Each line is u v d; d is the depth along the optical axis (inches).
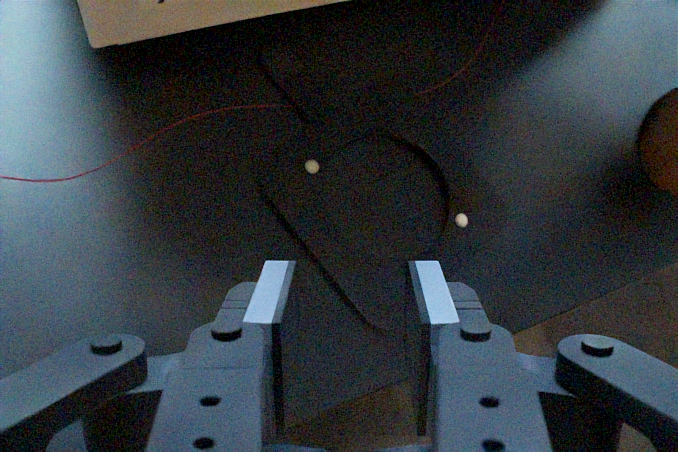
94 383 3.75
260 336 4.32
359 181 13.31
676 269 52.23
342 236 12.74
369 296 12.55
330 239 12.65
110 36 11.52
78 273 11.29
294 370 5.67
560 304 13.81
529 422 2.94
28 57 12.12
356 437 41.21
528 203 14.30
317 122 13.29
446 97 14.49
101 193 11.80
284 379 4.86
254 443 2.82
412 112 13.98
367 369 12.25
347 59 14.06
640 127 15.94
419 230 13.37
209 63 13.13
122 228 11.73
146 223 11.88
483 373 3.40
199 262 11.95
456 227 13.49
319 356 12.08
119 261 11.55
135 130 12.31
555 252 14.14
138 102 12.49
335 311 12.40
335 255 12.59
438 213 13.60
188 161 12.43
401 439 41.96
